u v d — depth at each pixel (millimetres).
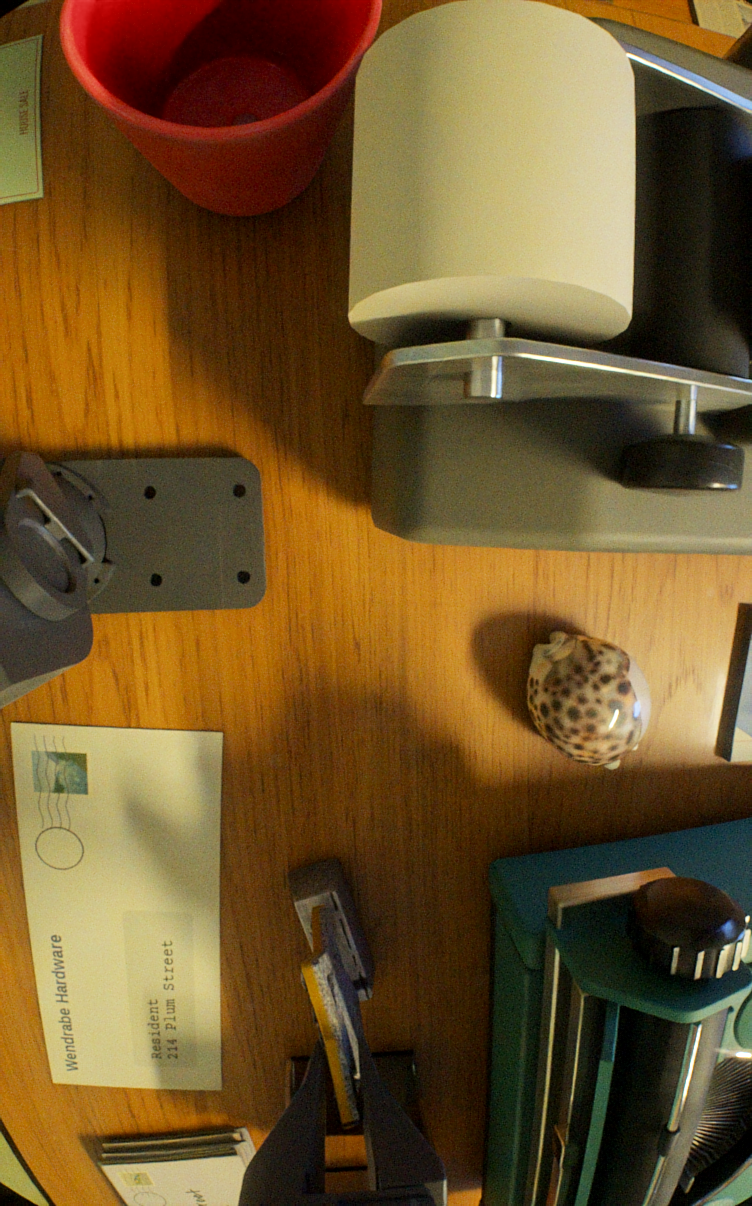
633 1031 218
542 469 181
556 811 333
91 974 311
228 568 276
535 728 323
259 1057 336
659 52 158
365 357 278
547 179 105
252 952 323
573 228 108
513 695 318
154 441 272
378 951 334
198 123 243
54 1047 316
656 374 135
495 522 188
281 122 171
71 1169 337
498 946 302
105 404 266
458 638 308
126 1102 331
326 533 290
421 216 110
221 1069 335
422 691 310
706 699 335
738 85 165
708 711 337
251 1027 332
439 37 103
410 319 137
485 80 102
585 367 130
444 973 343
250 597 280
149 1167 322
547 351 125
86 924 306
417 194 110
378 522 252
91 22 168
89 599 261
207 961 319
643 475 158
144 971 315
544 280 109
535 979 261
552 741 295
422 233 111
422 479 194
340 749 309
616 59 108
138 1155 326
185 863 307
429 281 112
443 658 309
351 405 281
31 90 234
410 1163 169
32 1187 361
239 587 278
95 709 289
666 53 159
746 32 164
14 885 298
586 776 332
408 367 137
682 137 138
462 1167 377
